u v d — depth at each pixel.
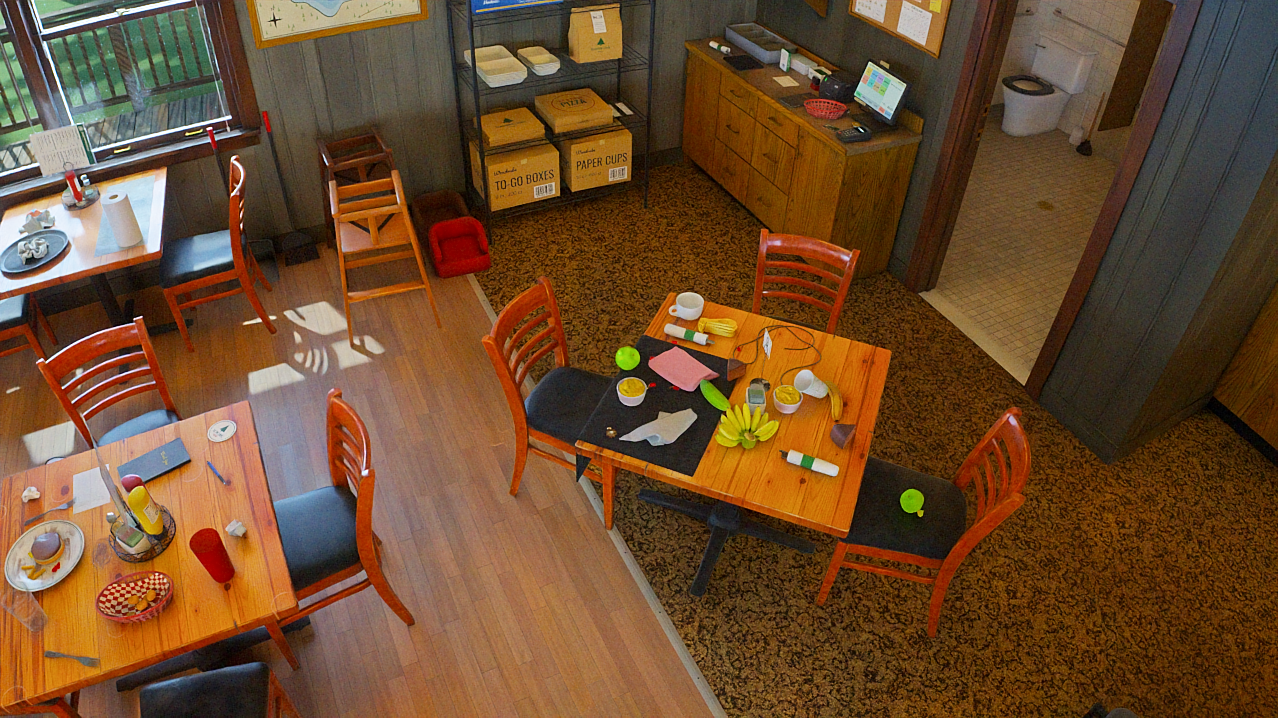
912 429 3.678
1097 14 5.747
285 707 2.341
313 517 2.606
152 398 3.650
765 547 3.157
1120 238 3.156
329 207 4.594
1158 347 3.118
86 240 3.361
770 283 4.518
